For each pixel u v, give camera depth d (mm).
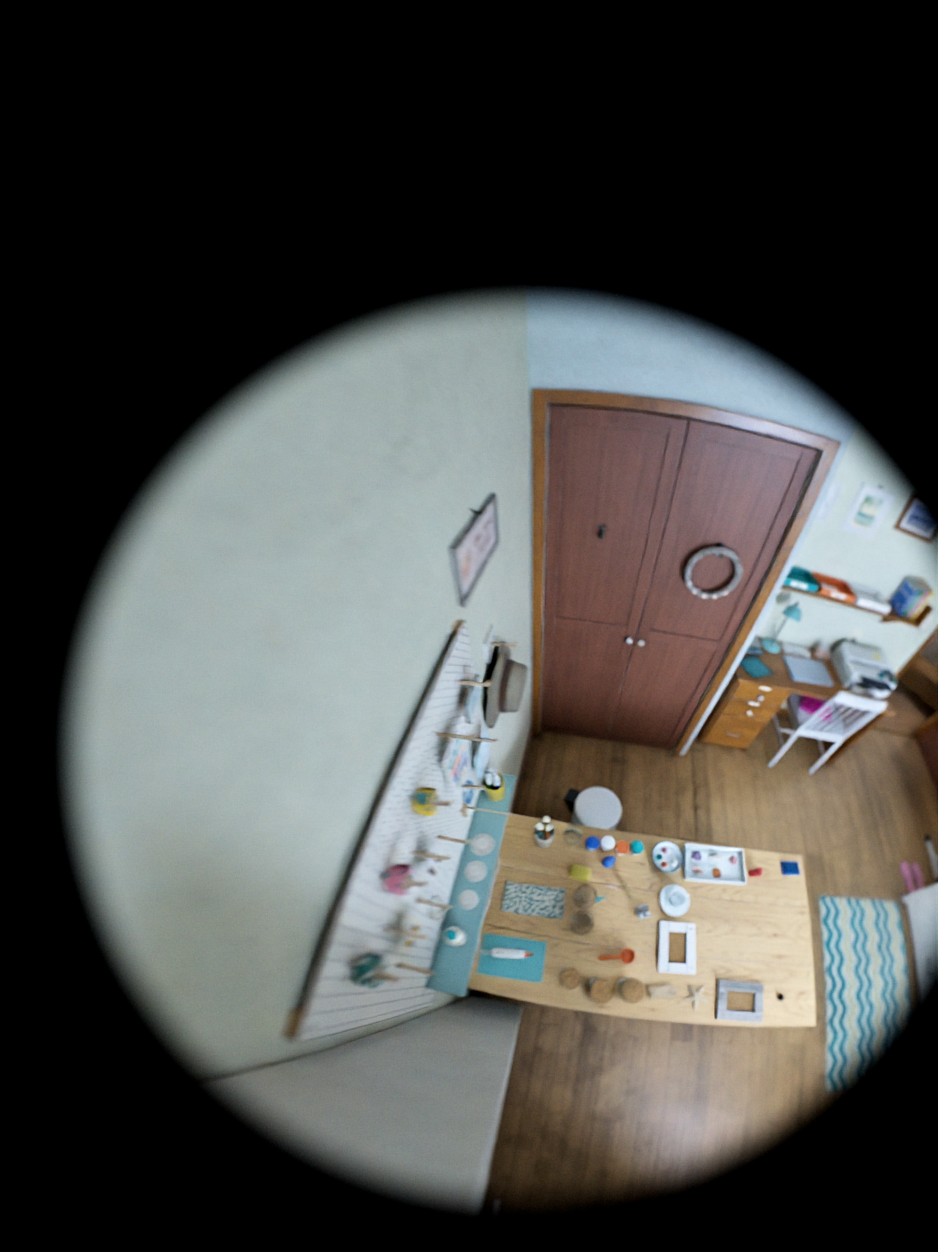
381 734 573
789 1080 1444
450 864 1015
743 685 2107
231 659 275
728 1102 1425
